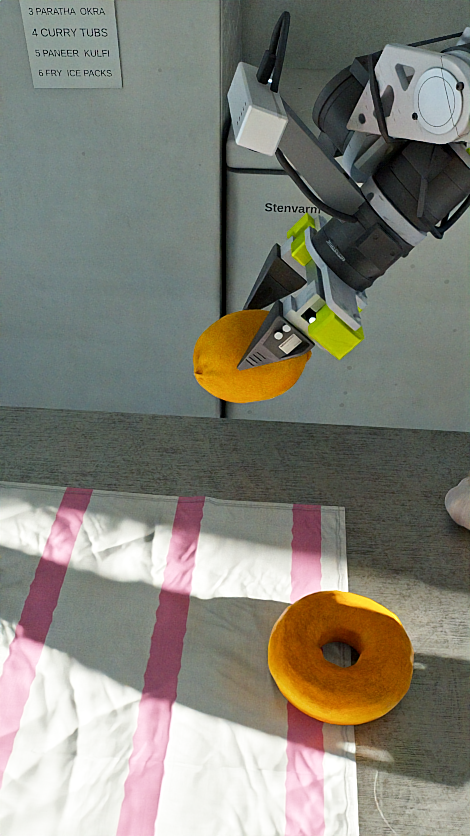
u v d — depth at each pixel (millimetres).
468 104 448
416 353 1846
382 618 571
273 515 700
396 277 1728
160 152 1573
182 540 676
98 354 1893
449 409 1940
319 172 526
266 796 508
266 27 2031
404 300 1762
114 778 517
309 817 498
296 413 1985
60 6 1418
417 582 644
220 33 1452
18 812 499
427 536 683
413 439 782
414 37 2018
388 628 565
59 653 589
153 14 1416
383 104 506
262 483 732
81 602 625
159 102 1512
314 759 527
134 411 1994
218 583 641
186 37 1436
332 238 557
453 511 674
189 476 738
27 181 1633
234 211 1664
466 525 672
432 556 666
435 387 1902
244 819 497
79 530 684
